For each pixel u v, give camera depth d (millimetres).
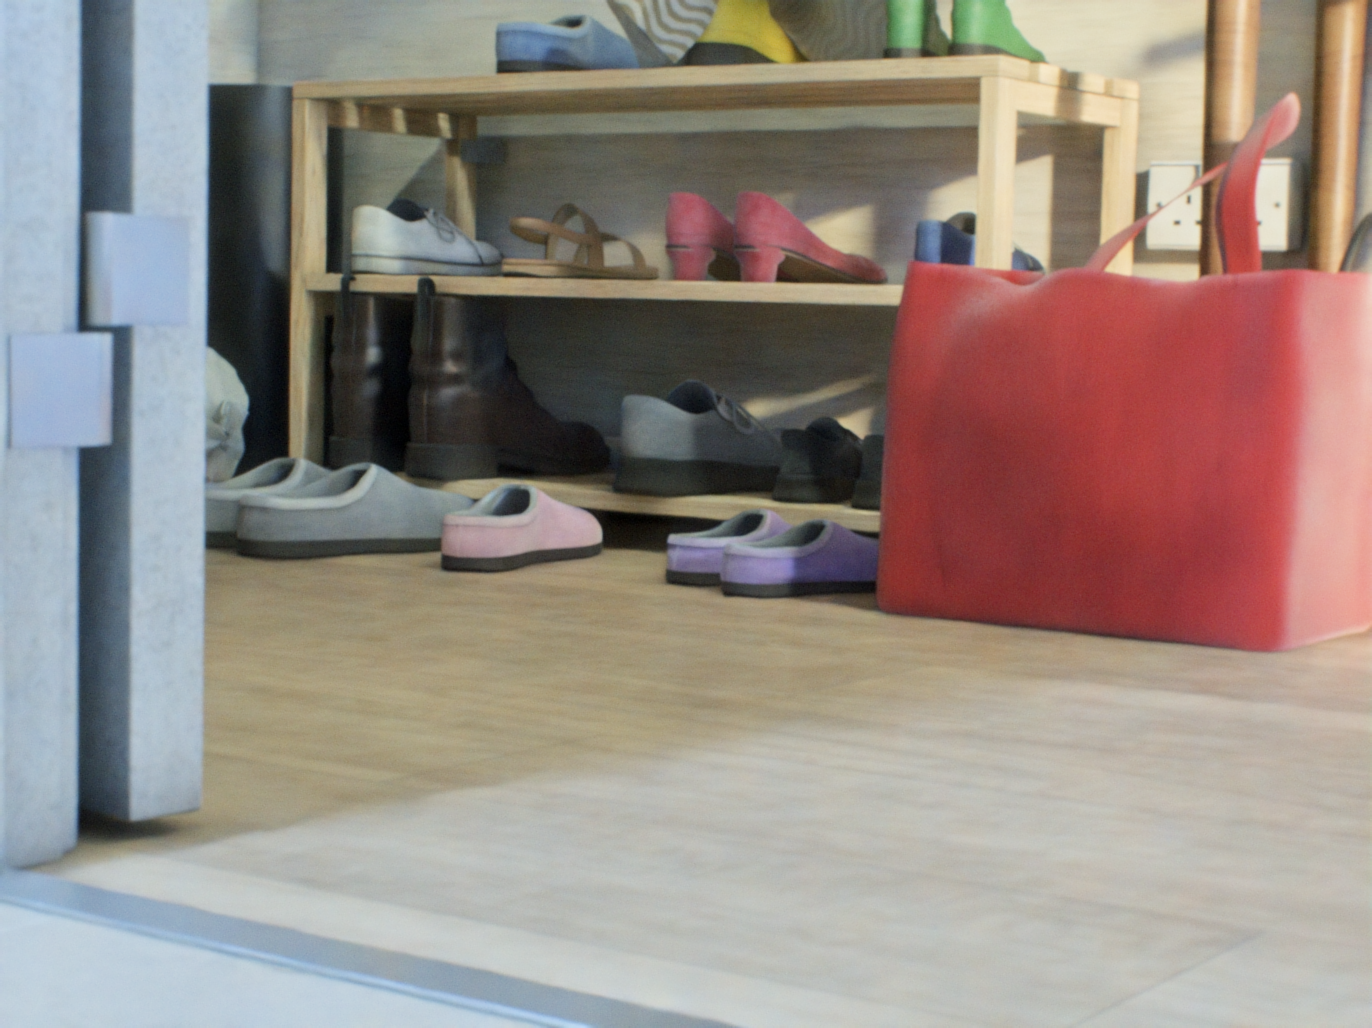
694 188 2840
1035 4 2592
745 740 1459
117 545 1151
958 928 1032
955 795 1311
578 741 1443
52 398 1092
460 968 941
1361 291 1930
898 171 2692
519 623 1951
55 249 1089
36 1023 869
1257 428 1876
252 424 2960
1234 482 1884
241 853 1137
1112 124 2477
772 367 2795
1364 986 958
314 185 2769
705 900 1070
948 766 1393
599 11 2899
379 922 1019
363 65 3103
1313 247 2385
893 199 2698
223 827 1191
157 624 1157
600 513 2925
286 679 1645
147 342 1142
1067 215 2585
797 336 2775
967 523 2012
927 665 1779
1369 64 2400
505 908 1047
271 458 2969
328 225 2996
